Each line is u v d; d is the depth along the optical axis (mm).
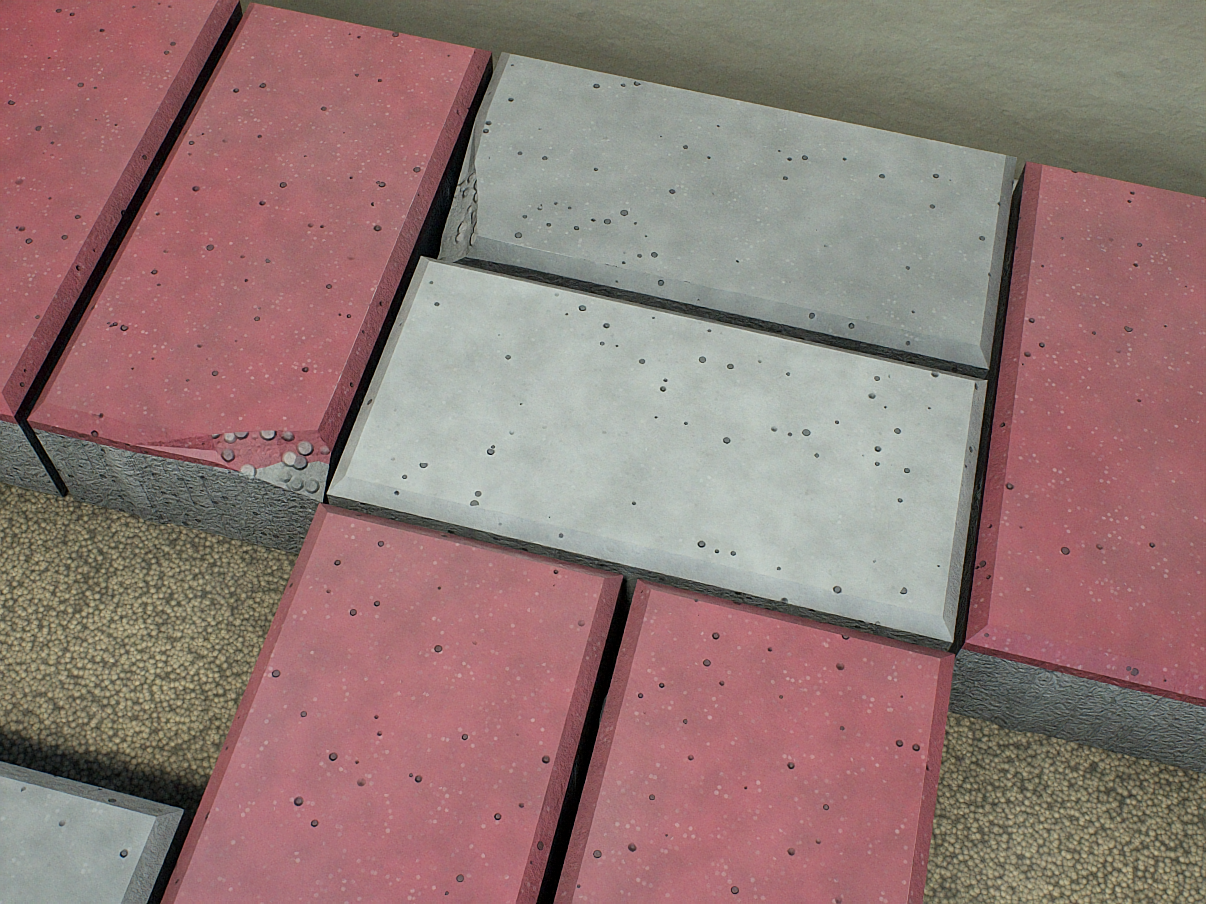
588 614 427
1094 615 432
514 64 540
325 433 459
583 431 459
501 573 433
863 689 418
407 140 519
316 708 410
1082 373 477
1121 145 578
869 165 520
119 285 482
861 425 464
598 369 472
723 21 574
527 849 391
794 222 506
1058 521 448
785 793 402
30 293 479
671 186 512
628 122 527
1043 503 452
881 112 594
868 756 408
